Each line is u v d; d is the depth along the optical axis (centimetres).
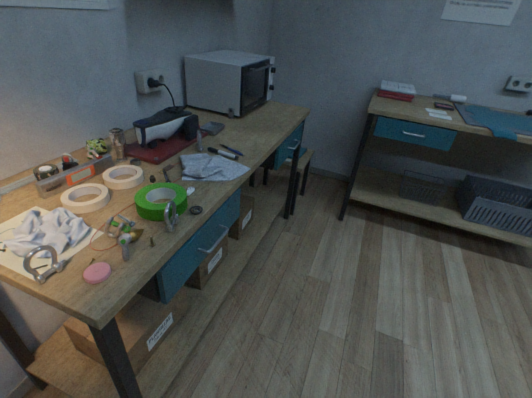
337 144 268.0
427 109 186.6
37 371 104.9
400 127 175.8
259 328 145.9
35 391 114.9
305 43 235.7
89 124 108.3
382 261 194.3
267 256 188.5
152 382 105.2
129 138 117.9
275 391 122.7
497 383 134.0
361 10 211.1
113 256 65.0
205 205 84.2
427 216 205.2
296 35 235.2
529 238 194.4
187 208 82.2
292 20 230.8
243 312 152.7
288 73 252.4
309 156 221.6
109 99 113.4
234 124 142.6
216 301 136.0
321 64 239.1
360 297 167.8
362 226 224.8
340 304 162.5
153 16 122.3
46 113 92.9
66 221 68.5
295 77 251.9
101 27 102.2
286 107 175.4
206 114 151.2
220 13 167.0
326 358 136.3
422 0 196.0
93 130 110.6
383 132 180.9
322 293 167.6
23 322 105.5
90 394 100.4
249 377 126.3
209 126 136.4
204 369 127.4
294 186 214.2
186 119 112.8
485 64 200.5
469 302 172.1
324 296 166.0
